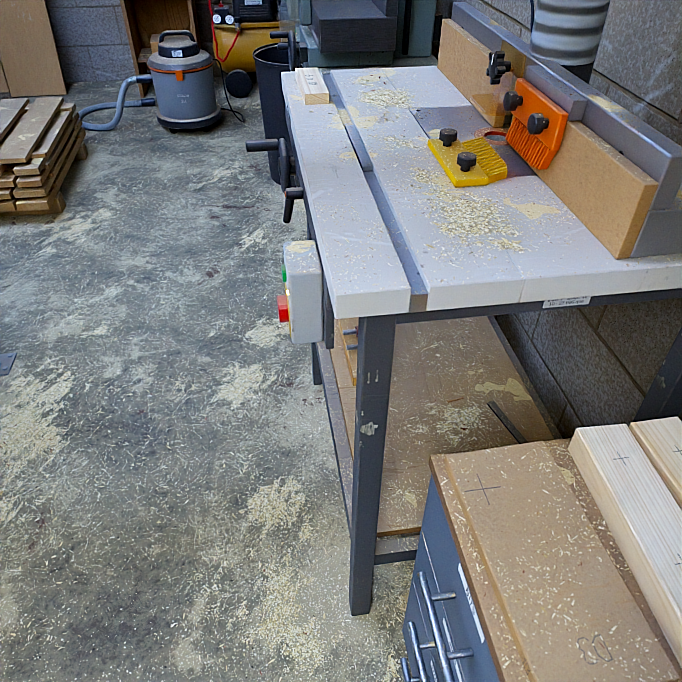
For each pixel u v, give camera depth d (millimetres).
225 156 3003
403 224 728
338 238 702
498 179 822
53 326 1947
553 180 791
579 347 1323
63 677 1132
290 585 1275
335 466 1518
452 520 703
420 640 974
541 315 1493
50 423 1624
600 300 728
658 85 988
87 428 1611
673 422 765
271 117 2532
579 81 770
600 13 805
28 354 1841
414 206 764
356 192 794
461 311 705
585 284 659
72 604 1240
